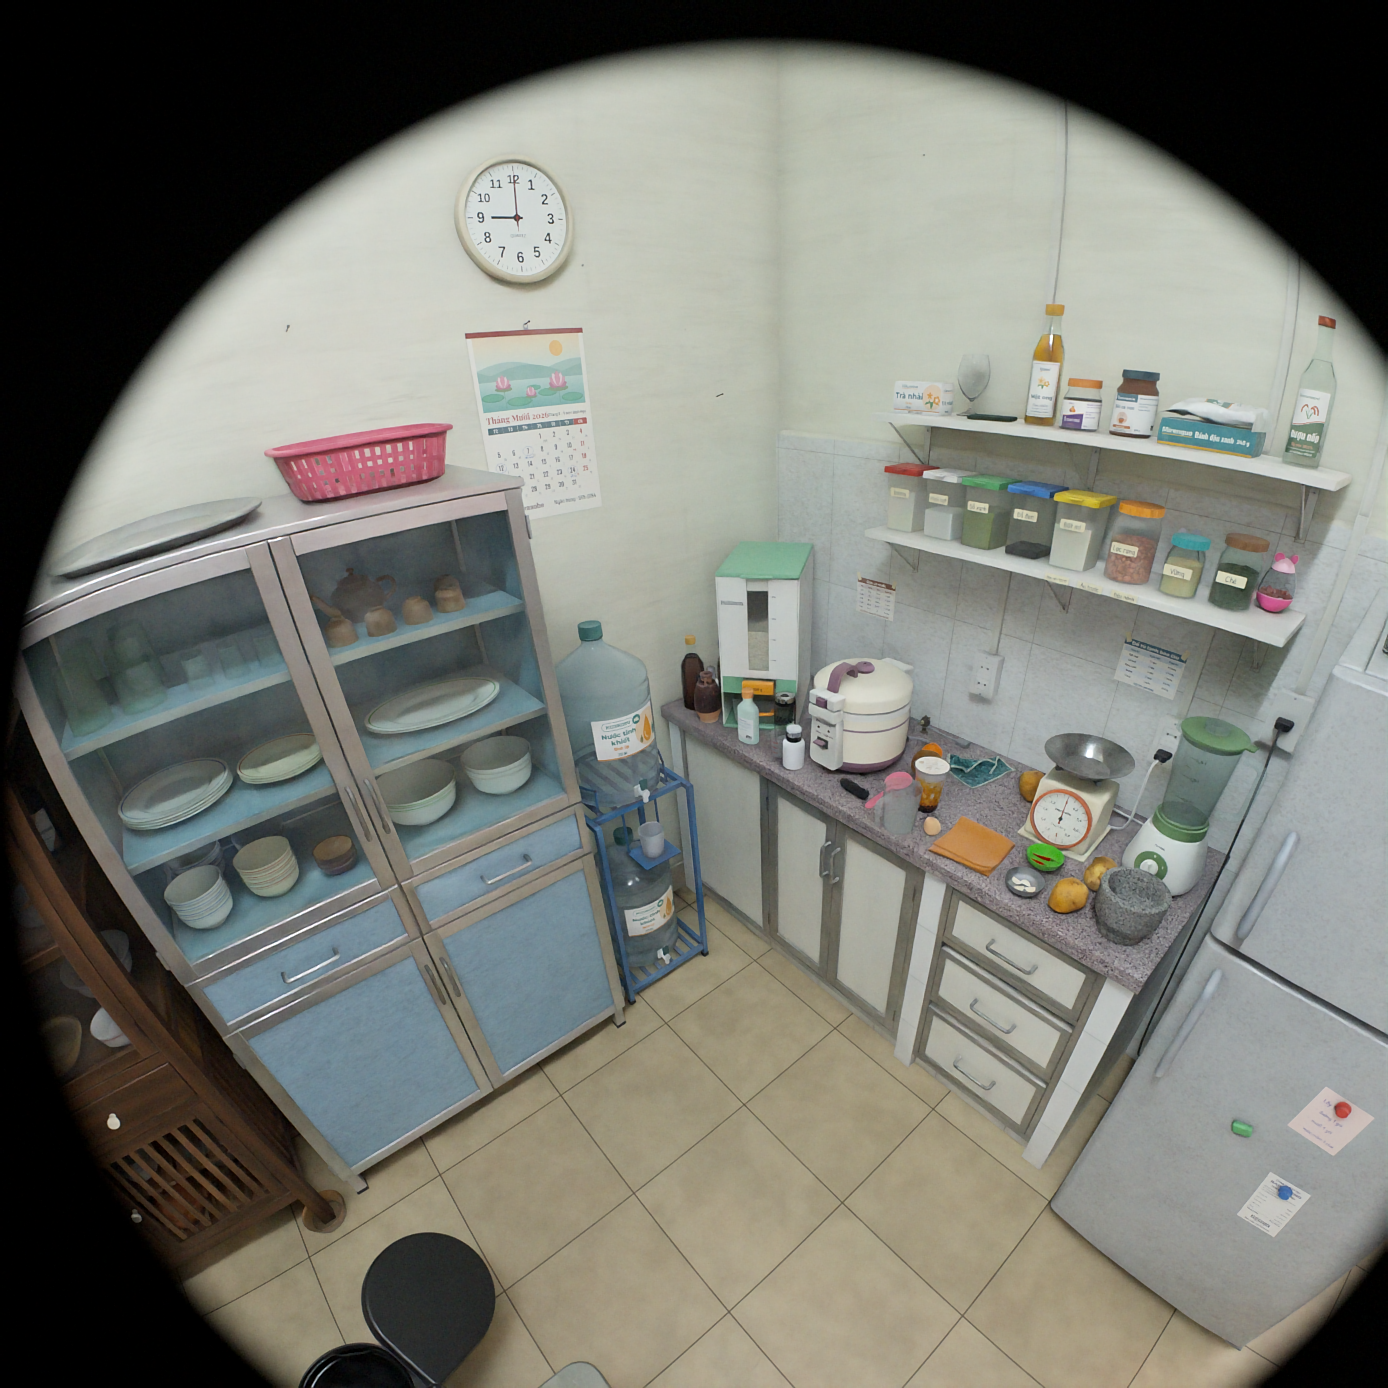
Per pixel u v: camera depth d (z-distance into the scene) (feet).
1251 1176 3.600
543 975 5.977
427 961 5.028
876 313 5.549
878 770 6.166
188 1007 4.571
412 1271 3.983
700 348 5.925
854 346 5.858
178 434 3.628
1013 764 6.322
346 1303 4.774
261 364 3.791
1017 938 4.923
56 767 2.856
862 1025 7.157
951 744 6.646
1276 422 3.763
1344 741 2.523
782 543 6.902
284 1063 4.509
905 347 5.501
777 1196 5.671
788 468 7.028
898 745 6.055
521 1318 4.808
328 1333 4.548
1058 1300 4.857
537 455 5.376
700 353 5.949
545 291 4.812
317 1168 5.737
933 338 5.281
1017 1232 5.334
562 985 6.200
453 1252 4.246
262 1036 4.310
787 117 5.188
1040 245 4.337
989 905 4.901
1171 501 4.465
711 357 6.043
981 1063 5.821
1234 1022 3.376
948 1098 6.423
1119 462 4.651
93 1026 3.667
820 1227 5.442
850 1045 6.952
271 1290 4.759
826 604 7.431
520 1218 5.478
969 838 5.311
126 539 3.447
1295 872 2.871
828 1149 6.025
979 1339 4.664
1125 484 4.653
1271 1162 3.461
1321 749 2.611
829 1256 5.241
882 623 6.944
